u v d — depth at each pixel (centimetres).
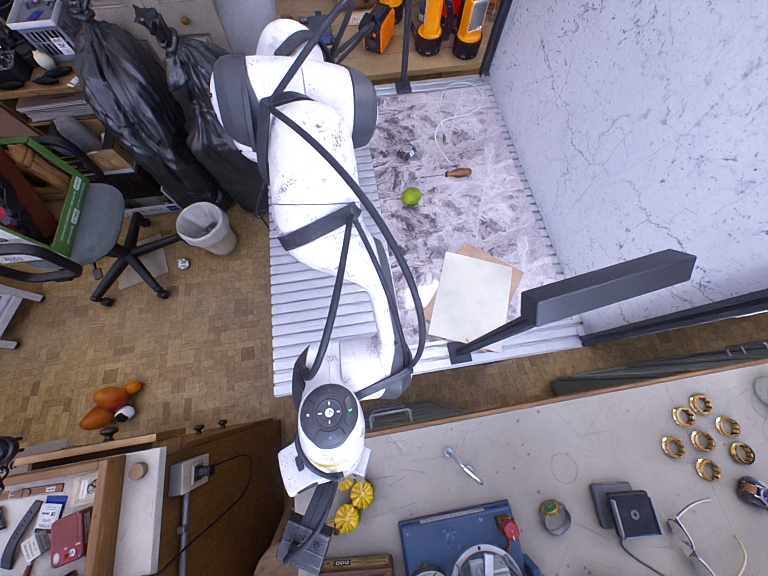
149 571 60.8
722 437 72.9
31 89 136.0
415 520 65.9
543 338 84.3
